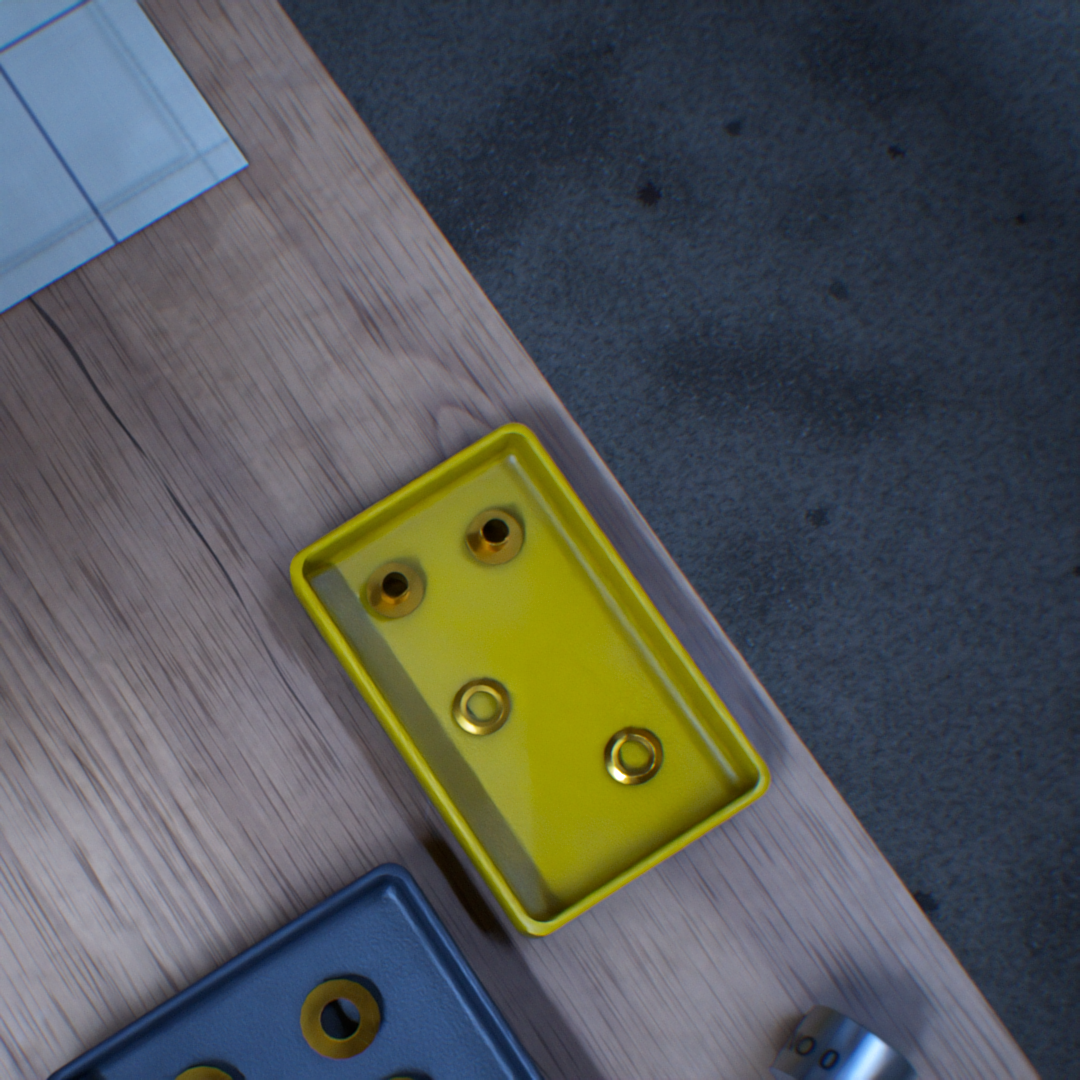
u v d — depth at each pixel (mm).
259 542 453
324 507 454
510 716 439
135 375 463
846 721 1328
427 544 449
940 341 1382
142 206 470
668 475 1368
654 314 1394
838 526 1356
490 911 433
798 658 1338
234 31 481
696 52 1435
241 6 482
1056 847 1305
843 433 1370
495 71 1437
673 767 436
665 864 434
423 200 1418
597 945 431
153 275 468
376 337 463
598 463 454
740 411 1376
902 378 1377
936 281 1392
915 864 1306
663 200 1412
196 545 453
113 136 475
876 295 1391
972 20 1433
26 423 461
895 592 1345
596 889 419
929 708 1328
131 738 444
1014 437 1365
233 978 427
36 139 475
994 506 1356
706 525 1360
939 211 1403
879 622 1341
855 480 1363
